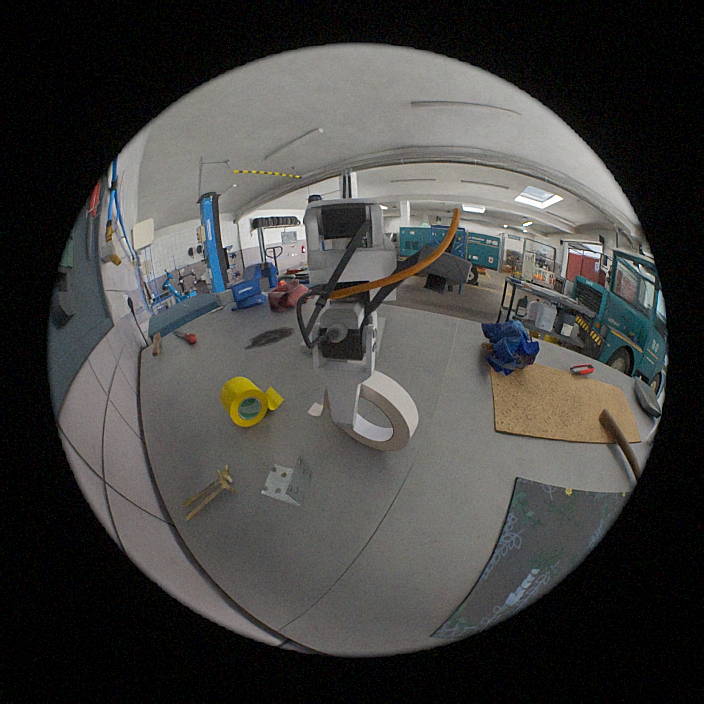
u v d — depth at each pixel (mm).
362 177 4502
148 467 132
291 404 261
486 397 244
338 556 96
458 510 122
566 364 273
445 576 64
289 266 9625
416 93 600
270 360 360
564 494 77
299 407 256
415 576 71
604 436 93
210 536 85
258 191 4272
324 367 141
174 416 219
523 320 1443
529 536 62
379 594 58
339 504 143
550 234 5657
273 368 337
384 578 74
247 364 351
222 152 1430
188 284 5293
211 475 151
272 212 7405
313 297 704
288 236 8827
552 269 6083
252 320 564
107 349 154
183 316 678
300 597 51
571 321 1027
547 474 114
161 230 3368
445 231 4363
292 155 2482
